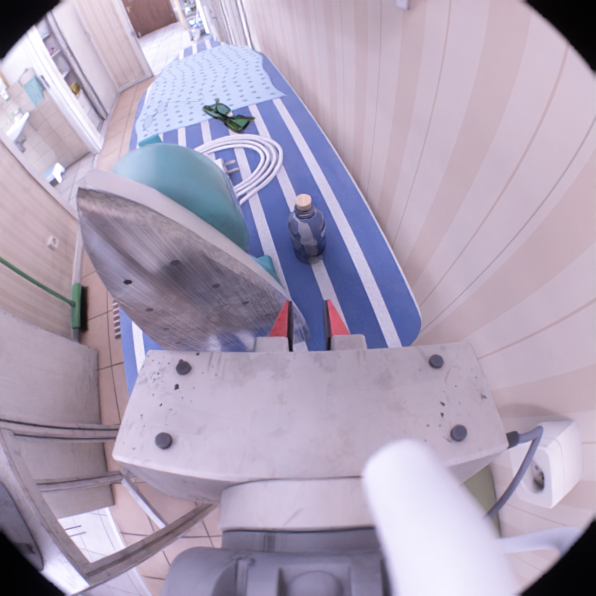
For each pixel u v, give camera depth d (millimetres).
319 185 406
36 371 827
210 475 77
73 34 1229
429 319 402
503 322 225
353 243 366
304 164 424
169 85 612
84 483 699
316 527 59
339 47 317
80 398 1067
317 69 444
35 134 1512
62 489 588
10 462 262
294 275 359
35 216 1125
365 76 301
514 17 63
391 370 105
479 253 238
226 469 78
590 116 62
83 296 1447
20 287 953
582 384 123
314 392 100
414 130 264
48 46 1072
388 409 92
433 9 123
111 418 1176
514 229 178
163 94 593
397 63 223
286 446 84
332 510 63
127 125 2081
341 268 356
